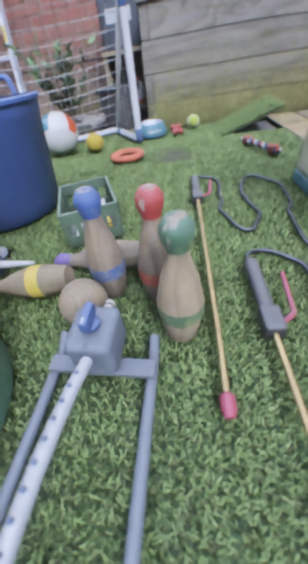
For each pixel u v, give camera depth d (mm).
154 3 1104
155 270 355
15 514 162
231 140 1114
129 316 428
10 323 455
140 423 277
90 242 362
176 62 1240
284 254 455
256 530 215
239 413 281
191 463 251
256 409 292
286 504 222
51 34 1760
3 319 451
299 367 321
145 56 1235
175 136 1332
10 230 737
